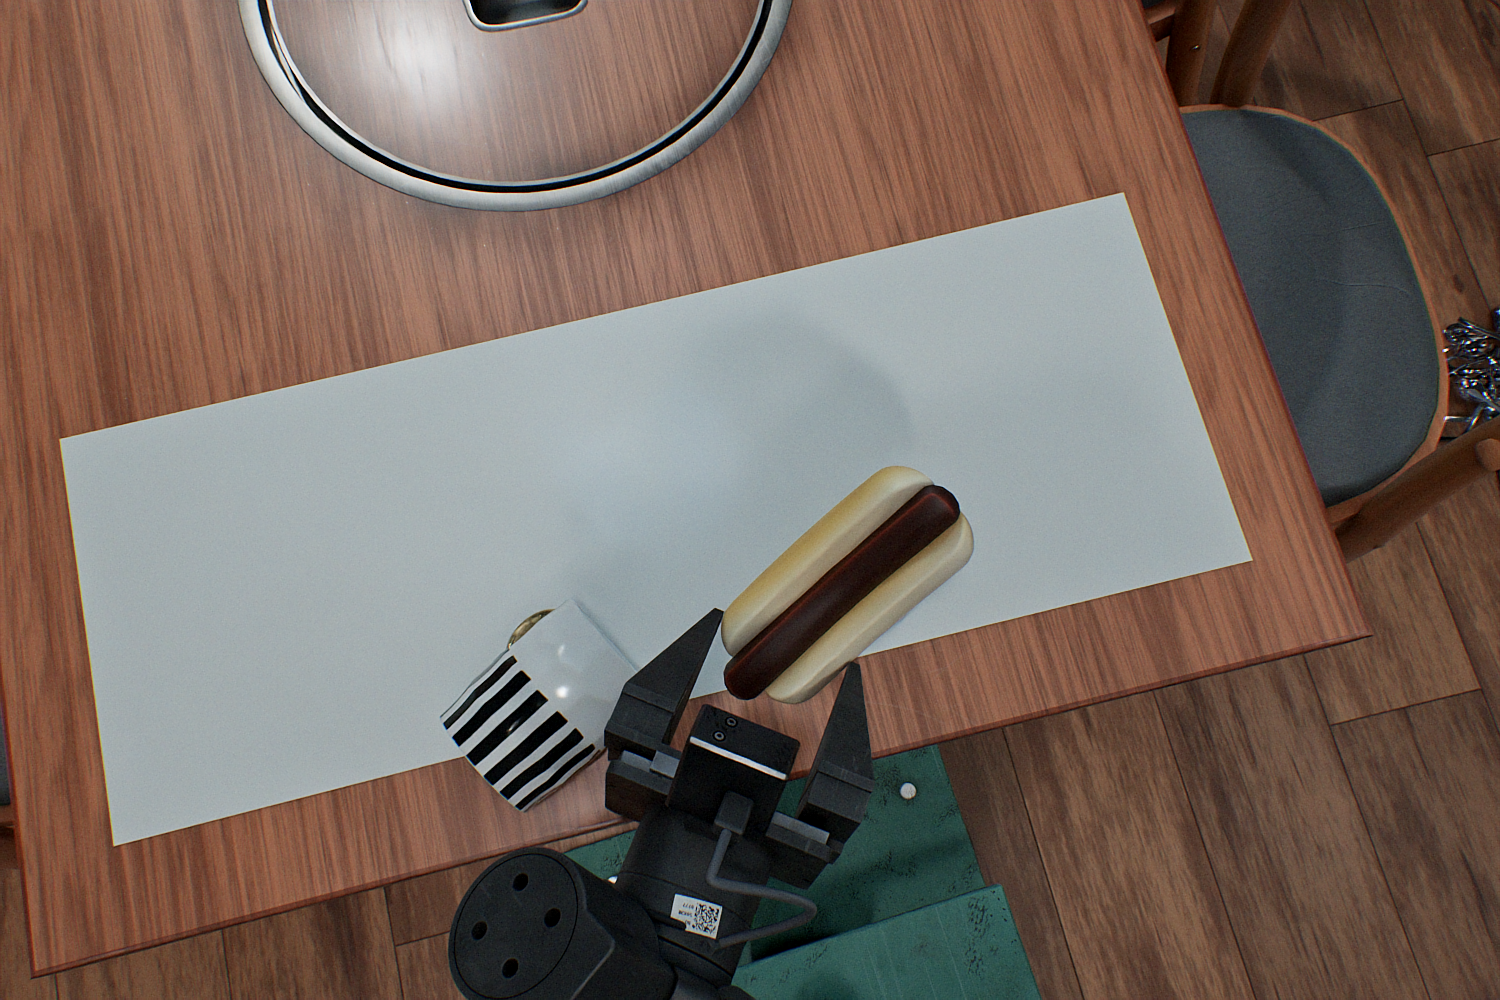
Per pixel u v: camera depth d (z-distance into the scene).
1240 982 1.521
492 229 0.941
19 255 0.936
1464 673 1.603
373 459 0.900
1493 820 1.563
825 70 0.970
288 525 0.889
